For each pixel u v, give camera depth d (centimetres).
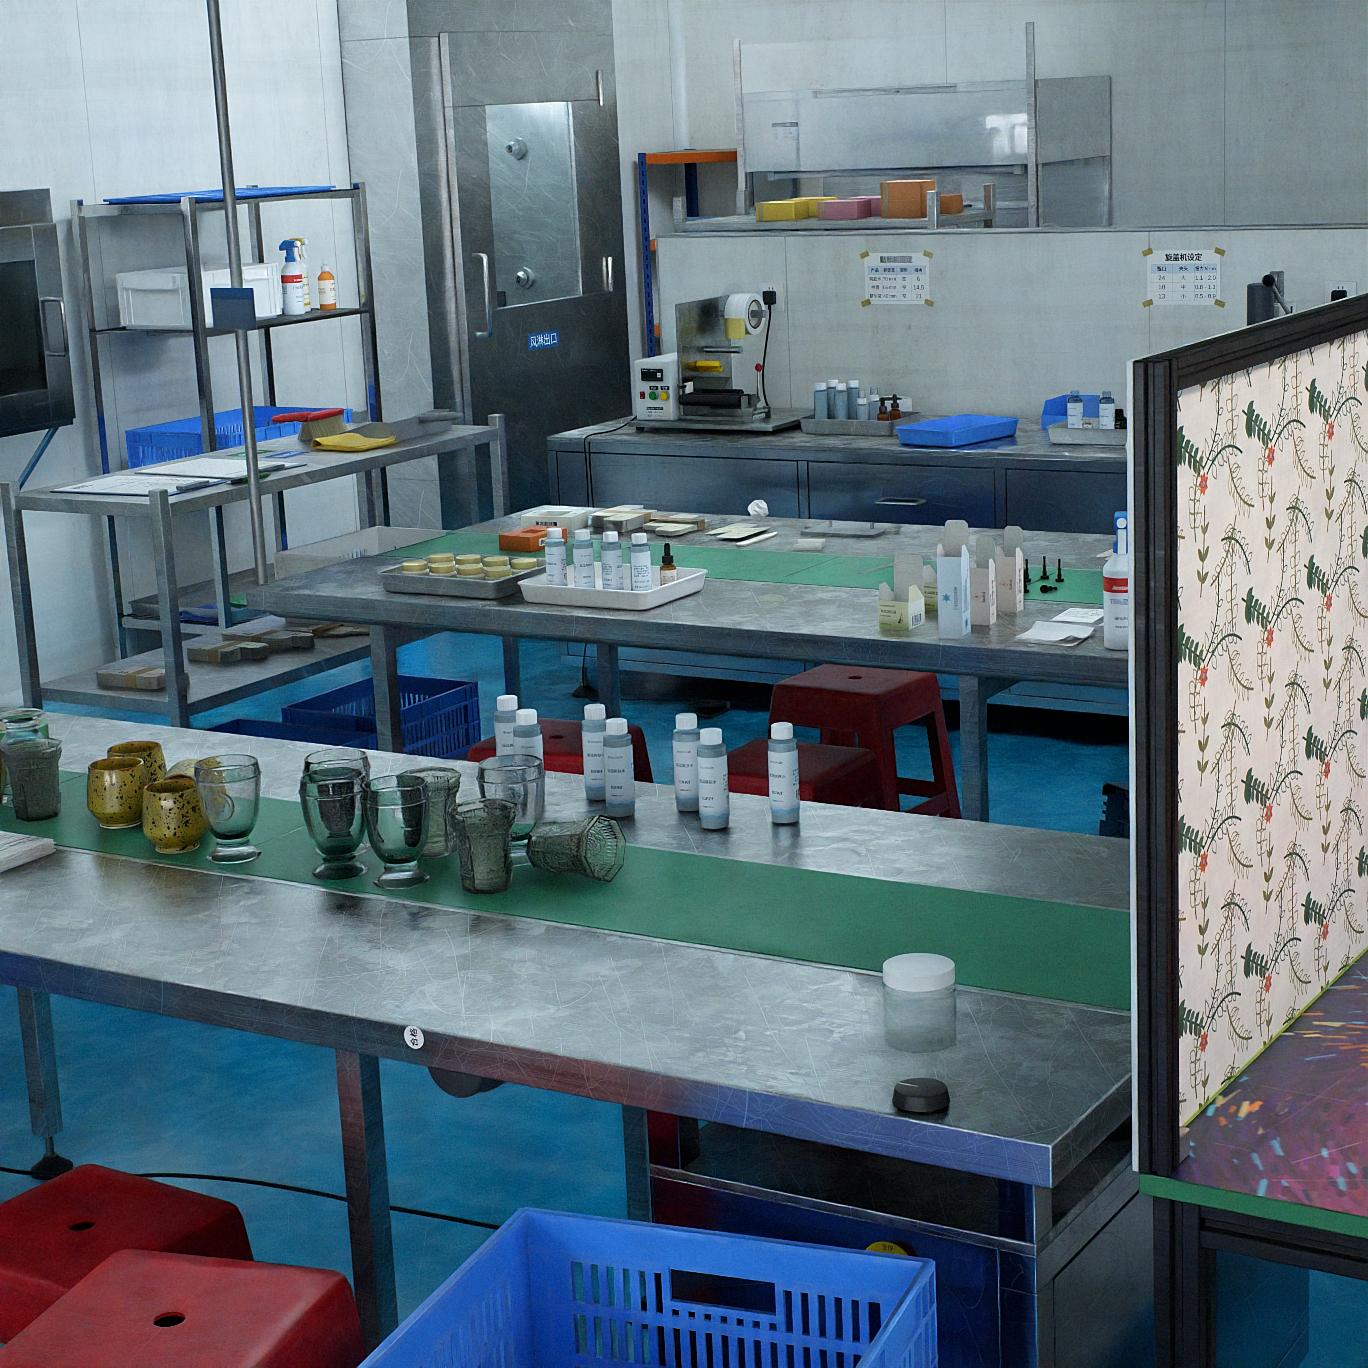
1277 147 952.9
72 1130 450.2
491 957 295.0
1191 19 959.4
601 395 986.5
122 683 559.8
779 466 701.9
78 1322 251.2
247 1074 472.4
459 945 299.7
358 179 898.2
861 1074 254.9
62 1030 499.9
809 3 1040.0
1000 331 733.9
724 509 714.1
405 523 920.4
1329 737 278.3
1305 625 268.3
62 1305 254.7
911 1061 257.7
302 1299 253.4
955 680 687.7
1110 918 297.8
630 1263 250.1
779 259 766.3
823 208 770.3
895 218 757.6
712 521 586.6
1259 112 953.6
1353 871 289.6
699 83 1074.4
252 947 302.5
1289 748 267.1
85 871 336.3
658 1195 268.0
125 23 800.7
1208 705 245.6
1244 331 242.9
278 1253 397.9
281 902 319.2
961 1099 247.5
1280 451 257.2
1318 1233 232.3
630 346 1063.6
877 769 501.3
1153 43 969.0
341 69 891.3
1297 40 940.6
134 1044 490.5
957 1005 272.7
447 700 633.5
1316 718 273.9
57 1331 249.6
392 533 649.1
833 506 695.7
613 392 993.6
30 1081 428.3
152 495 529.4
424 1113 450.2
